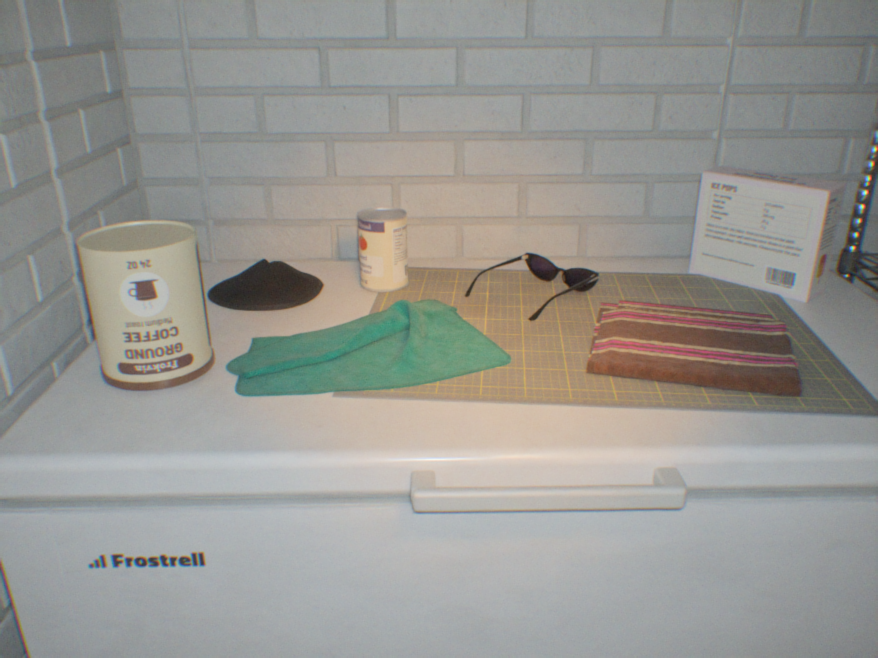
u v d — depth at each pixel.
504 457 0.743
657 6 1.238
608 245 1.400
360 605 0.816
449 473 0.746
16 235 0.934
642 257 1.415
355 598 0.812
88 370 0.910
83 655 0.838
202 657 0.842
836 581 0.815
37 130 0.988
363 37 1.248
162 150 1.315
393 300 1.113
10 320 0.919
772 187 1.094
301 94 1.285
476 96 1.289
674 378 0.861
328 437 0.768
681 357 0.896
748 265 1.153
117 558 0.784
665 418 0.801
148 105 1.285
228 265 1.271
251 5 1.230
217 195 1.349
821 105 1.306
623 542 0.789
